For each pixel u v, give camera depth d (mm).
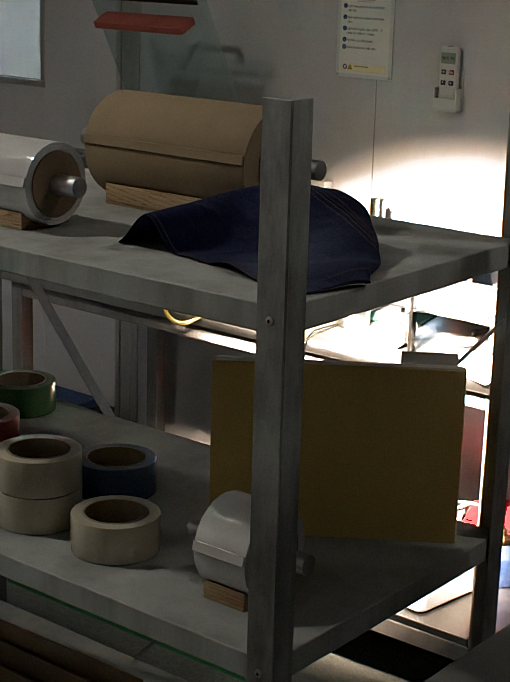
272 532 1485
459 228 3624
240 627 1603
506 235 1796
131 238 1698
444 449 1811
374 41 3670
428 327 3338
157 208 1888
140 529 1749
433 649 3177
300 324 1445
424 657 3503
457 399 1793
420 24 3582
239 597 1638
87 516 1770
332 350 3170
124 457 2015
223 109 1824
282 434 1457
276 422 1454
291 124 1374
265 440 1468
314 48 3794
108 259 1613
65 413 2296
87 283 1591
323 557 1791
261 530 1494
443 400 1794
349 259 1575
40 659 2271
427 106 3614
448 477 1820
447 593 3274
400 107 3664
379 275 1574
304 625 1612
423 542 1843
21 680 2218
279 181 1394
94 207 1913
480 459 3714
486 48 3482
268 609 1509
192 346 4264
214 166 1797
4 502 1834
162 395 4317
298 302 1436
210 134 1804
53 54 4390
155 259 1619
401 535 1844
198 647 1591
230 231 1678
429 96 3605
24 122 4525
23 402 2256
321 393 1801
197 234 1659
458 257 1674
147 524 1755
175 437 2201
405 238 1772
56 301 3720
